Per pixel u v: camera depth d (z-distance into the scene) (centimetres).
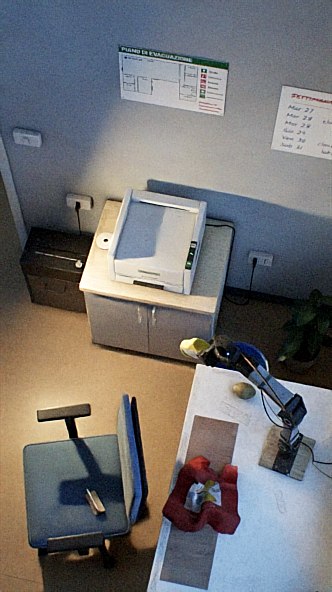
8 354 436.4
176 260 360.0
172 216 370.9
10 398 424.6
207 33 293.7
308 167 348.2
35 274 418.6
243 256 420.6
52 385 428.7
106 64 318.0
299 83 306.3
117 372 433.2
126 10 291.7
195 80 315.6
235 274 437.9
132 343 421.9
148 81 321.2
